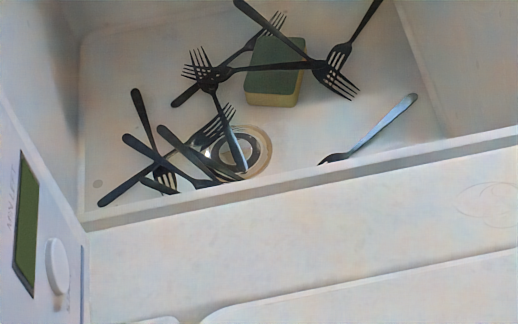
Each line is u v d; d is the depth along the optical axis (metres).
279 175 0.604
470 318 0.441
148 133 1.051
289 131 1.035
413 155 0.601
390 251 0.488
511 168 0.515
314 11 1.174
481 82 0.845
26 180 0.405
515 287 0.450
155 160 1.014
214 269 0.495
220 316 0.462
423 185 0.515
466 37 0.872
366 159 0.603
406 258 0.483
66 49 1.116
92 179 1.026
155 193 0.999
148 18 1.199
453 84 0.952
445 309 0.447
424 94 1.047
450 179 0.516
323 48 1.124
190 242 0.510
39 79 0.971
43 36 1.027
